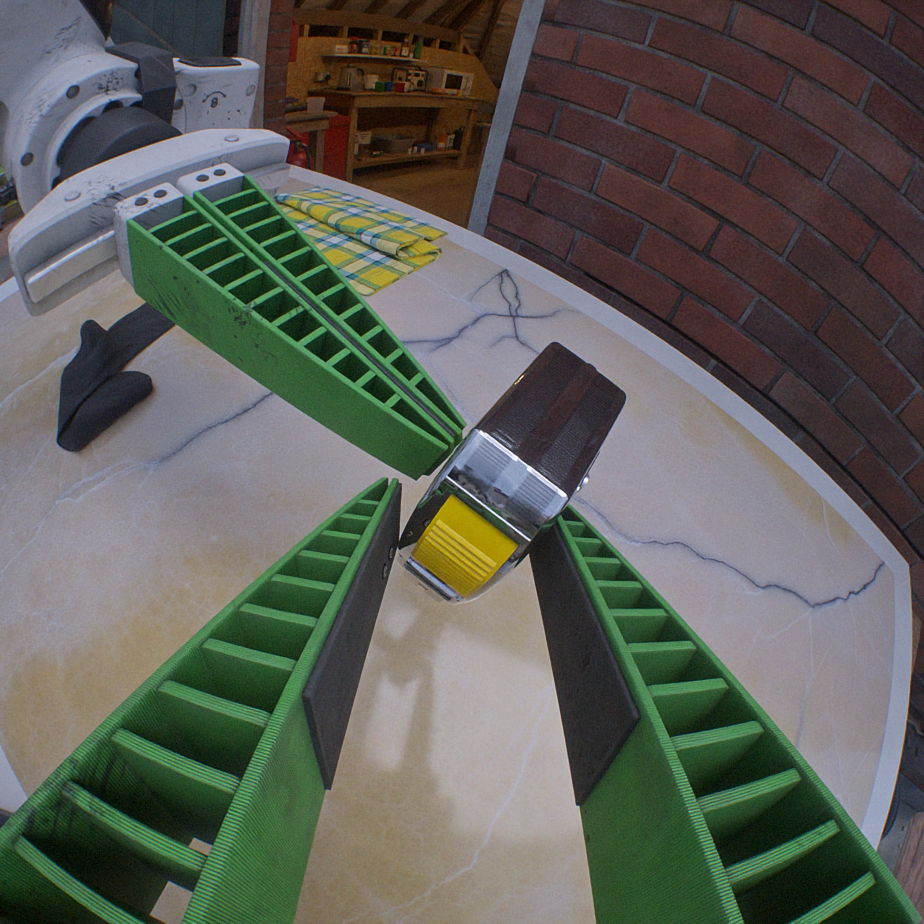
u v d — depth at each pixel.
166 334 0.312
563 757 0.182
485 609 0.228
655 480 0.314
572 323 0.430
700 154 0.451
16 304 0.305
